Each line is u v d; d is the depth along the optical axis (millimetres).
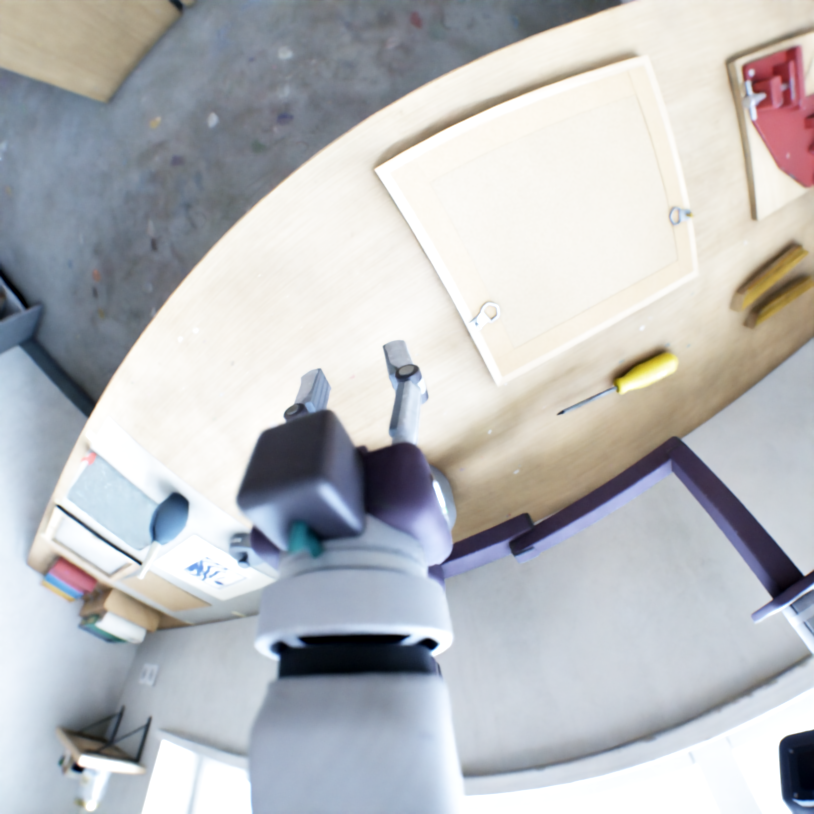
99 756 367
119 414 337
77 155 659
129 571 574
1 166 570
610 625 325
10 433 811
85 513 461
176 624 835
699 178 214
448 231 246
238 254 253
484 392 356
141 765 422
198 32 527
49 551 582
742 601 230
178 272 1010
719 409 407
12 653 481
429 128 206
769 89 123
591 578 391
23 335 936
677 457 237
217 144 775
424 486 75
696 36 129
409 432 109
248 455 387
